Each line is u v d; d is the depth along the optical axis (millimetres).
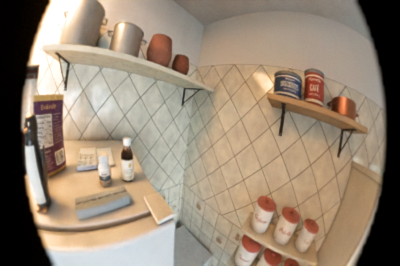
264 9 623
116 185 304
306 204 469
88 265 74
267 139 694
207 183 1035
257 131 743
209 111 1029
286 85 455
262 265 486
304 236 352
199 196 1102
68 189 152
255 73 744
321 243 311
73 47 187
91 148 385
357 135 214
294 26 501
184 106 1111
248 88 785
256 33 716
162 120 952
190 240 1056
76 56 249
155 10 668
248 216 685
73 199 145
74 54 223
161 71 586
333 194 330
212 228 982
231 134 882
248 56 776
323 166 413
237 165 842
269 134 685
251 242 606
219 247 917
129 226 206
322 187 403
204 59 1079
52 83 197
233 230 831
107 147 504
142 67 532
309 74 391
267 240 484
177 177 1196
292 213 454
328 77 377
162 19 738
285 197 582
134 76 694
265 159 699
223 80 930
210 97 1023
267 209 522
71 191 157
